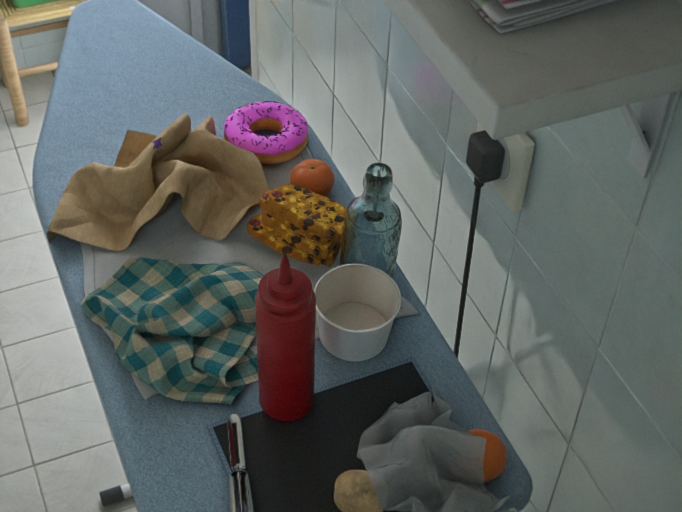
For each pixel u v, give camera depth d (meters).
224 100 1.436
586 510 1.104
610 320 0.959
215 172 1.320
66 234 1.228
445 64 0.600
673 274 0.850
